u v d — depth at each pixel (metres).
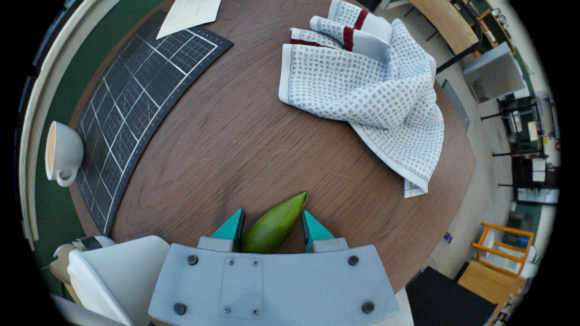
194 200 0.146
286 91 0.148
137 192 0.142
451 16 0.188
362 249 0.079
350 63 0.138
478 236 0.995
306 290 0.060
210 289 0.054
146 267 0.087
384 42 0.105
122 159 0.138
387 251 0.155
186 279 0.056
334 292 0.058
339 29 0.117
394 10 1.040
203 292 0.052
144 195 0.142
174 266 0.060
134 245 0.097
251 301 0.053
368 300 0.052
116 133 0.139
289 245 0.150
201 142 0.149
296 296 0.057
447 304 0.436
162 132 0.147
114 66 0.141
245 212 0.149
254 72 0.156
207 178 0.148
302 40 0.138
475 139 1.029
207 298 0.050
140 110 0.143
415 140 0.153
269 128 0.154
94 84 0.139
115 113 0.139
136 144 0.141
